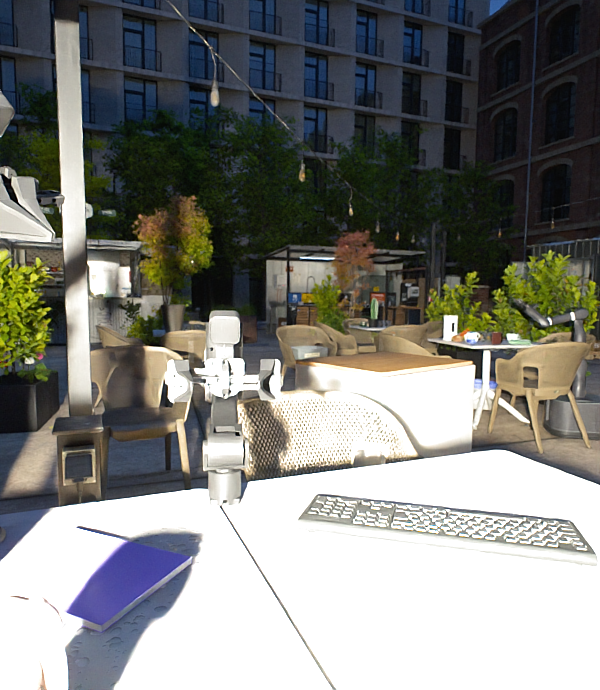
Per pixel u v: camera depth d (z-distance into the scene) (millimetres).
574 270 13526
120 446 3879
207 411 5100
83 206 1656
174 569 702
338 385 2577
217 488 941
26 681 357
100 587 657
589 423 4194
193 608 632
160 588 675
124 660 540
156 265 7061
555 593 672
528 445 4016
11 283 3963
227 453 915
